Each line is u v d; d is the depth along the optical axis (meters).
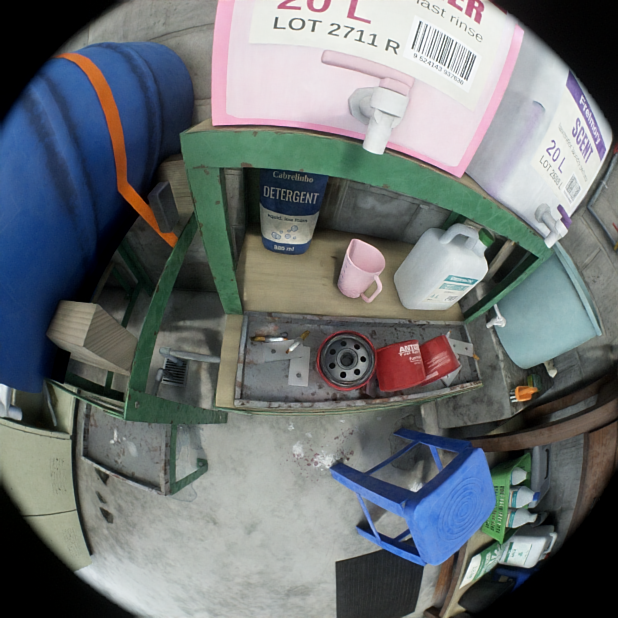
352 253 0.493
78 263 0.159
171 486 0.300
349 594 0.266
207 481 0.540
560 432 0.199
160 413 0.238
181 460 0.560
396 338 0.466
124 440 0.320
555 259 0.306
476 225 0.594
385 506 0.336
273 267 0.526
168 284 0.283
